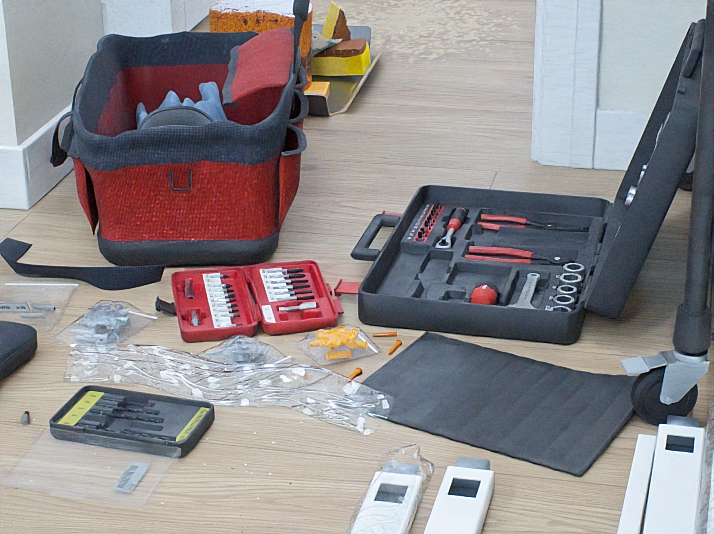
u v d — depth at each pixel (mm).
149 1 2663
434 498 1660
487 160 2593
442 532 1557
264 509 1645
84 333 1974
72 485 1693
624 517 1586
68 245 2292
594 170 2544
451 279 2144
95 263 2232
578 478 1692
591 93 2496
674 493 1616
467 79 3000
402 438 1774
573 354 1956
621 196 2293
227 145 2129
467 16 3415
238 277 2150
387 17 3416
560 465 1705
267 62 2298
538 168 2556
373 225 2226
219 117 2379
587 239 2263
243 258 2197
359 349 1977
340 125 2765
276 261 2229
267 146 2130
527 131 2722
